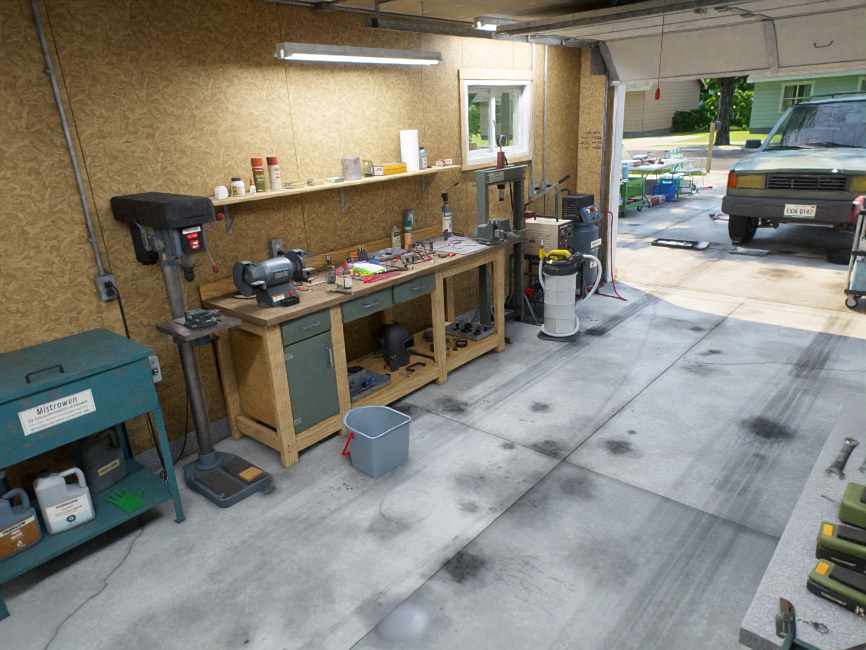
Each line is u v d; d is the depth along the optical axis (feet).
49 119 8.991
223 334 11.512
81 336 9.539
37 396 7.841
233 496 10.087
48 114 8.971
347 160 12.727
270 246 12.146
